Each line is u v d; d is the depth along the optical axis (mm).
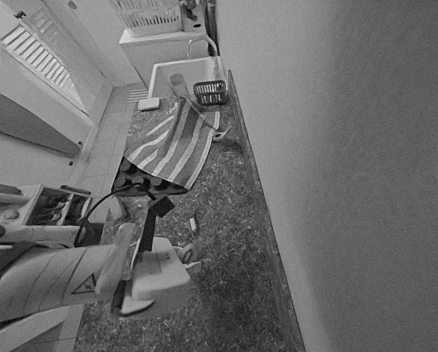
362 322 119
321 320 179
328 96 123
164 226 431
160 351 311
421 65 67
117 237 167
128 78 2279
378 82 85
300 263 215
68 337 996
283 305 278
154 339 320
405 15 70
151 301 139
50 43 1478
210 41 713
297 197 198
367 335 116
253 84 332
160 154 515
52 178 1339
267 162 306
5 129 1034
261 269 370
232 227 420
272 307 335
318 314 184
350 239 120
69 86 1629
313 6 126
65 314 1041
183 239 412
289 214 231
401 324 90
